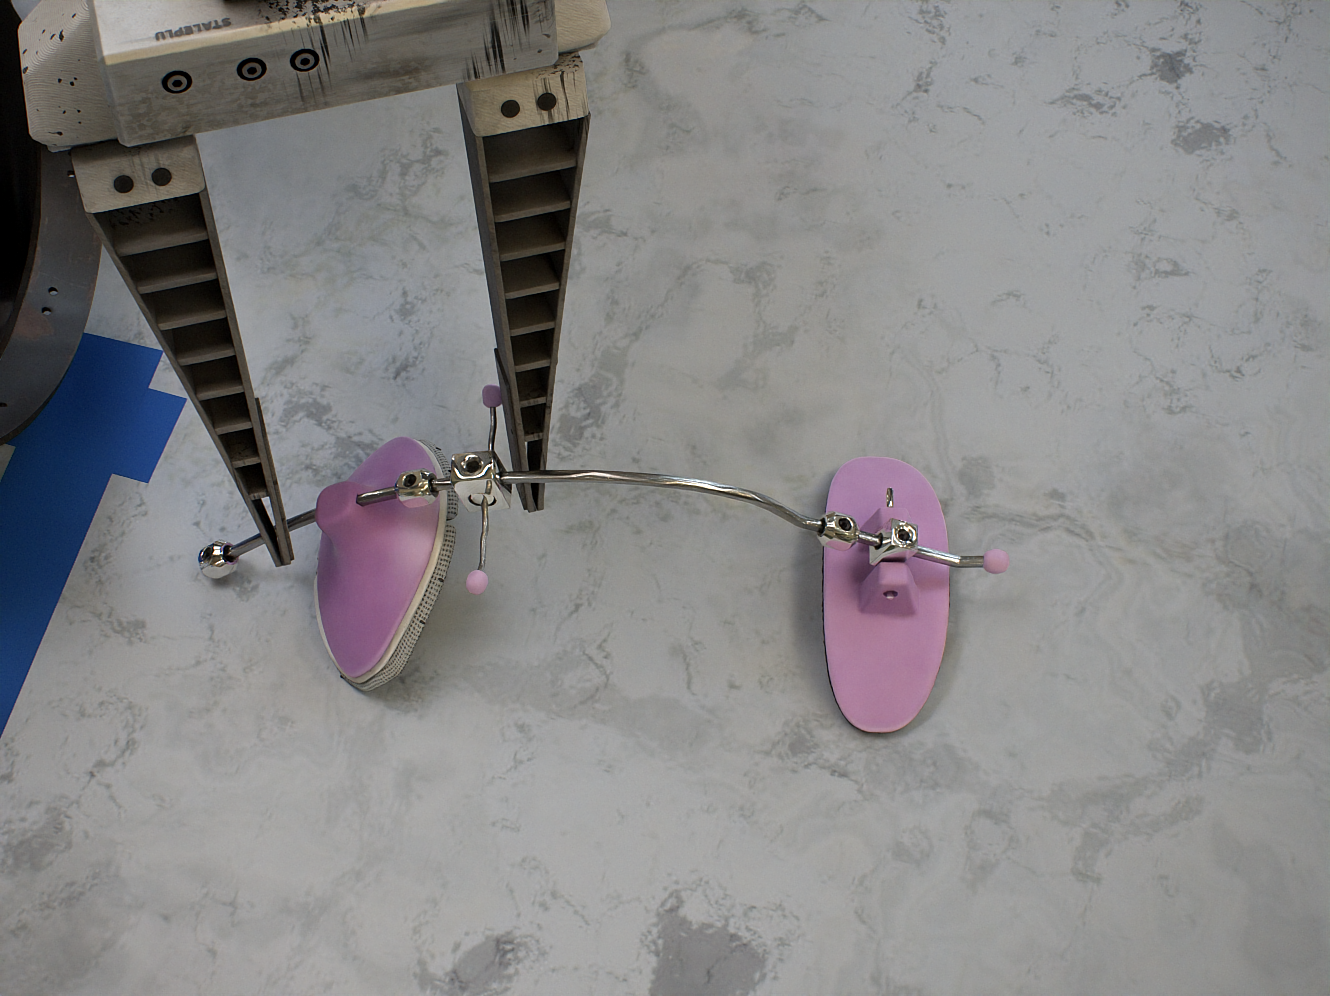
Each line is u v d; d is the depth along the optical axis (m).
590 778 0.673
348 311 0.743
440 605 0.697
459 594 0.699
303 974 0.646
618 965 0.648
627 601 0.698
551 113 0.597
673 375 0.734
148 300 0.611
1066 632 0.695
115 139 0.585
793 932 0.653
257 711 0.681
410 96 0.782
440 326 0.741
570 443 0.722
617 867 0.661
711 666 0.689
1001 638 0.694
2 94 0.709
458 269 0.751
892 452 0.722
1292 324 0.745
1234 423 0.728
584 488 0.715
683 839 0.665
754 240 0.757
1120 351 0.740
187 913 0.653
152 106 0.510
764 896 0.657
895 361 0.737
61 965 0.646
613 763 0.675
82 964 0.646
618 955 0.649
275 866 0.660
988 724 0.682
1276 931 0.655
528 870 0.660
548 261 0.637
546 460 0.665
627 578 0.702
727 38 0.794
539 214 0.633
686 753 0.677
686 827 0.666
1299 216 0.764
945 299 0.748
